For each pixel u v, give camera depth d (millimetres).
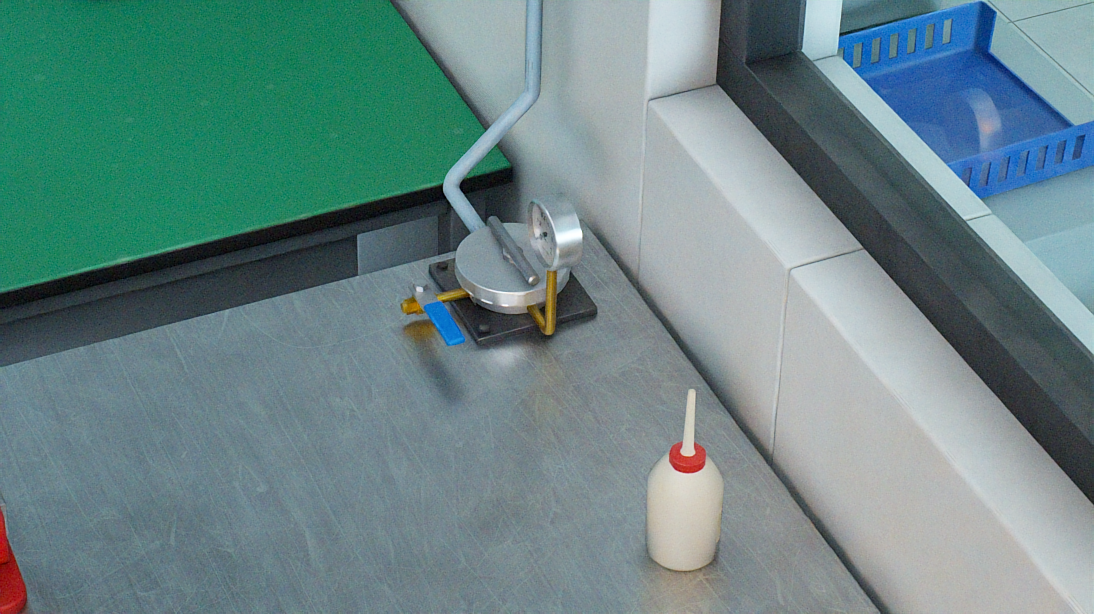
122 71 2789
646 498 2092
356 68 2801
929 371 2002
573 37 2449
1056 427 1902
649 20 2273
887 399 1992
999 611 1894
